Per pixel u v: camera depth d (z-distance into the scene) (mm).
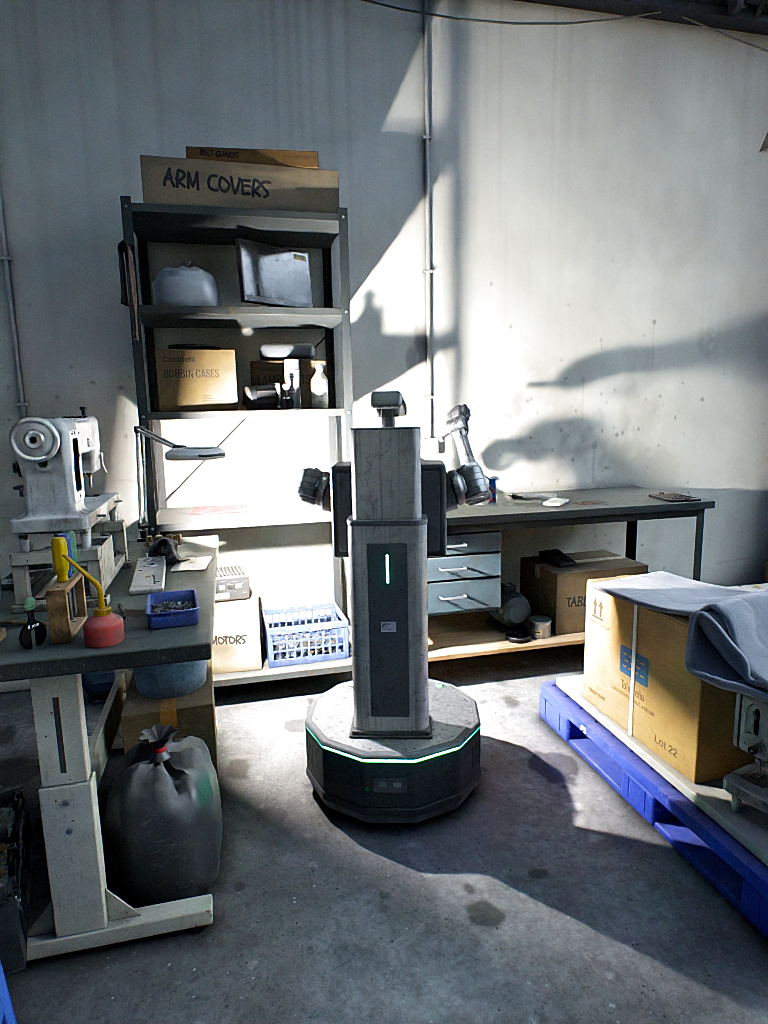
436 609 2748
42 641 1349
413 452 1830
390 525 1850
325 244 2864
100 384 2829
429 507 1971
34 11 2558
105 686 2775
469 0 2948
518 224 3168
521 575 3292
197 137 2768
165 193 2361
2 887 1431
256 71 2783
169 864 1589
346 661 2850
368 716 1954
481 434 3294
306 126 2865
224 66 2750
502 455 3340
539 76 3079
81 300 2760
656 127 3261
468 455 2577
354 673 1947
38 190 2658
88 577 1338
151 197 2351
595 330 3356
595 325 3351
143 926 1513
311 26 2807
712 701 1787
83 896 1471
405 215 3030
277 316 2554
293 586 3182
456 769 1932
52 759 1411
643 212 3316
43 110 2618
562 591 2972
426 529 1876
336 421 3049
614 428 3472
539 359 3306
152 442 2919
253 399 2593
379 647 1913
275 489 3086
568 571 2996
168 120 2731
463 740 1948
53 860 1442
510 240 3171
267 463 3057
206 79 2742
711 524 3722
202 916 1545
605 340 3378
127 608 1586
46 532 1539
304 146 2877
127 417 2877
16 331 2719
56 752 1411
